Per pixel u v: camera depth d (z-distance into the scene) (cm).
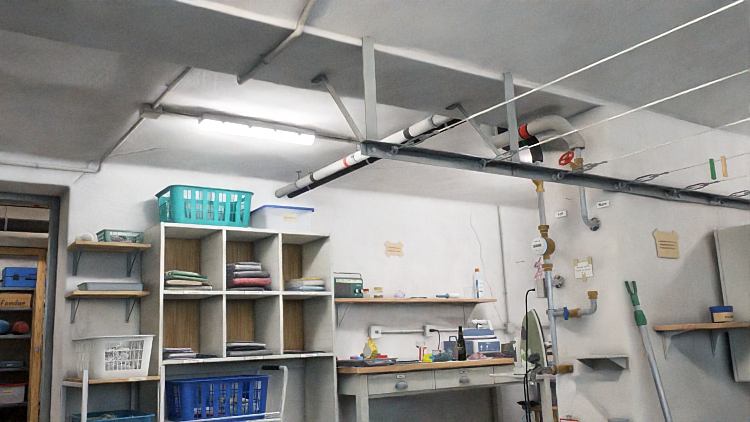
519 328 569.0
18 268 810.8
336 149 398.7
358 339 483.0
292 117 340.6
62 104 310.2
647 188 272.4
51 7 174.7
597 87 259.1
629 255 259.2
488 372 466.5
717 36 247.2
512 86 237.7
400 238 520.2
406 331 504.1
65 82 285.4
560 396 273.7
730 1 230.1
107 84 289.3
